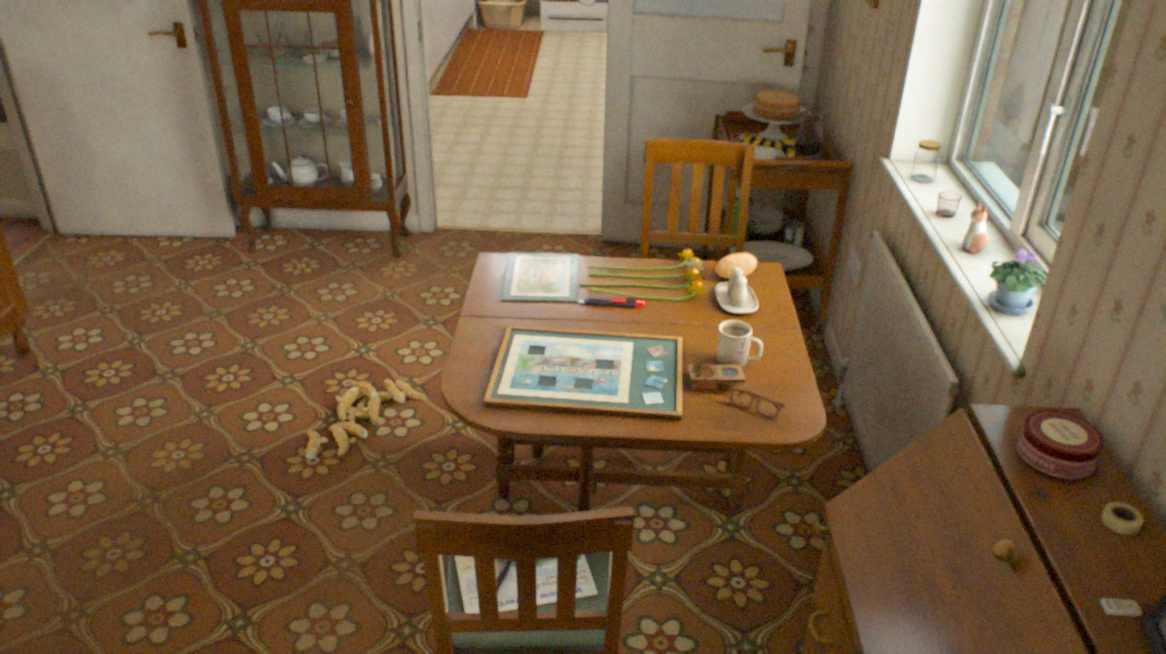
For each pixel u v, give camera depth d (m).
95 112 4.229
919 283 2.731
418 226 4.641
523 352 2.358
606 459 3.172
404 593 2.650
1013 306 2.205
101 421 3.303
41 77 4.148
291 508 2.940
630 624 2.568
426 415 3.366
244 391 3.473
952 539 1.555
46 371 3.563
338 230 4.660
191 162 4.349
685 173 4.342
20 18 4.016
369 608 2.601
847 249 3.581
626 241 4.564
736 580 2.713
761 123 4.020
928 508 1.640
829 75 3.999
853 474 3.127
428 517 1.616
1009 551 1.415
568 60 7.355
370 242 4.552
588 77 6.972
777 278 2.740
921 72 2.916
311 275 4.254
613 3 3.998
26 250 4.418
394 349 3.736
